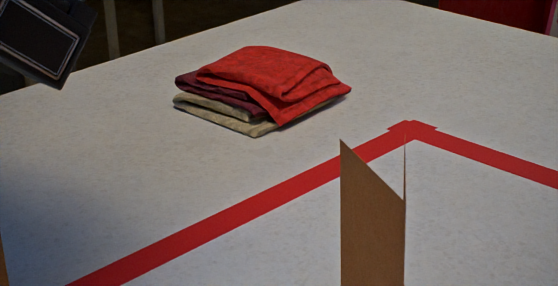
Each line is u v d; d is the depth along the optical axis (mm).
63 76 662
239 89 1085
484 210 894
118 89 1203
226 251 844
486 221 875
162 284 800
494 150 1007
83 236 876
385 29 1378
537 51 1274
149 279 808
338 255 832
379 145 1028
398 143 1031
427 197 920
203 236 868
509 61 1244
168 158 1018
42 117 1131
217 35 1380
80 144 1058
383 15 1437
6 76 3052
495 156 994
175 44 1351
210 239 863
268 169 986
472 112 1100
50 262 838
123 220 901
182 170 991
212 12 4404
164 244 858
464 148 1014
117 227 889
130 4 4565
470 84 1177
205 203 925
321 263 821
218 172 984
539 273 795
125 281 806
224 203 924
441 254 827
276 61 1137
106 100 1171
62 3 649
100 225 894
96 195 948
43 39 642
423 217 886
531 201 906
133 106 1151
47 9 638
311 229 873
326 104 1125
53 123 1113
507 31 1351
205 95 1117
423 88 1171
